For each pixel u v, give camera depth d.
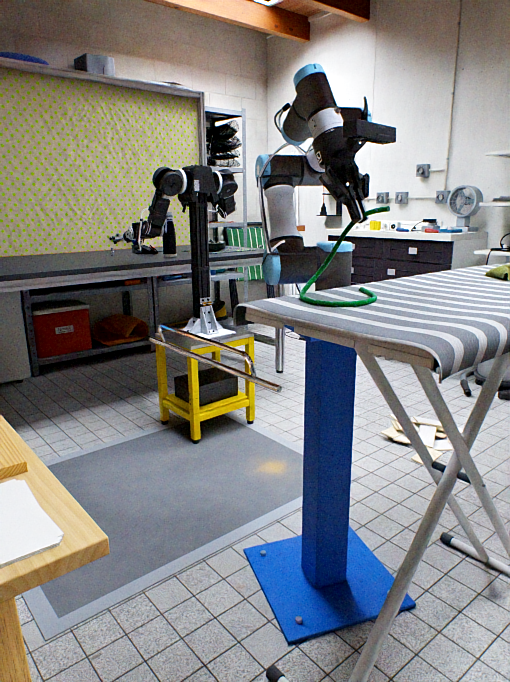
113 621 1.350
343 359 1.282
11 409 2.771
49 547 0.495
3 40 3.201
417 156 3.555
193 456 2.231
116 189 3.229
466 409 2.732
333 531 1.411
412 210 3.659
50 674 1.198
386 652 1.251
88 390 3.050
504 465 2.144
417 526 1.741
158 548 1.632
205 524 1.754
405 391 3.001
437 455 2.215
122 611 1.383
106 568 1.543
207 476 2.065
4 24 3.188
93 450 2.291
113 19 3.602
